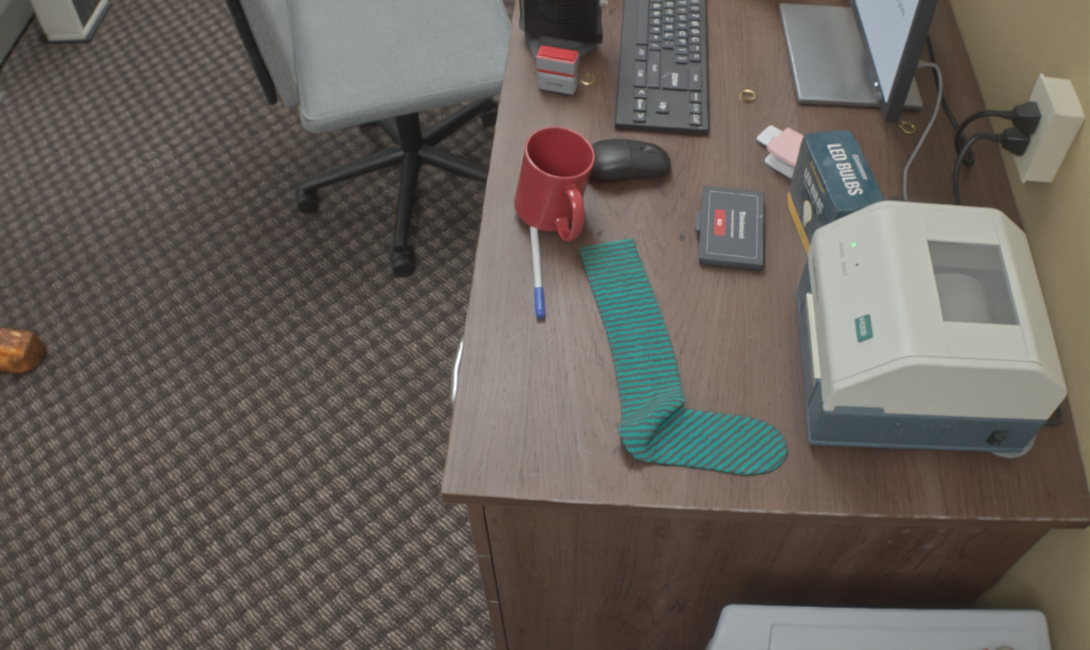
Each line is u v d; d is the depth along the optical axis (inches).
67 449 72.18
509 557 43.96
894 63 41.60
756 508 36.89
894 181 46.74
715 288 43.15
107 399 74.82
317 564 66.42
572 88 50.31
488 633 63.26
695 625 50.33
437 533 67.62
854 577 43.08
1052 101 38.98
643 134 49.00
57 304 80.69
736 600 46.59
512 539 42.09
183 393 74.98
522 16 51.95
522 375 40.80
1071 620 37.10
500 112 50.27
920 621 36.93
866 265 36.27
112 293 81.17
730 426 38.88
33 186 89.46
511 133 49.31
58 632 63.42
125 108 95.46
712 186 46.05
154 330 78.69
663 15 53.93
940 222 36.50
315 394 74.62
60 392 75.32
